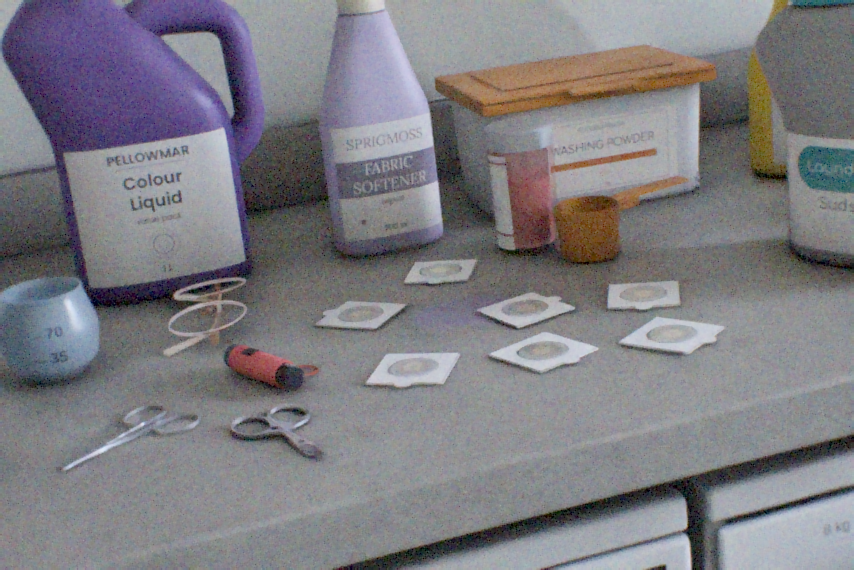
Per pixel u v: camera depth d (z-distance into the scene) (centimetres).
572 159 119.8
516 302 101.6
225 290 106.8
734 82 146.7
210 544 73.9
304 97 134.5
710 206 120.2
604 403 84.2
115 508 77.8
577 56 130.6
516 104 116.4
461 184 135.8
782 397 83.0
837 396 84.2
